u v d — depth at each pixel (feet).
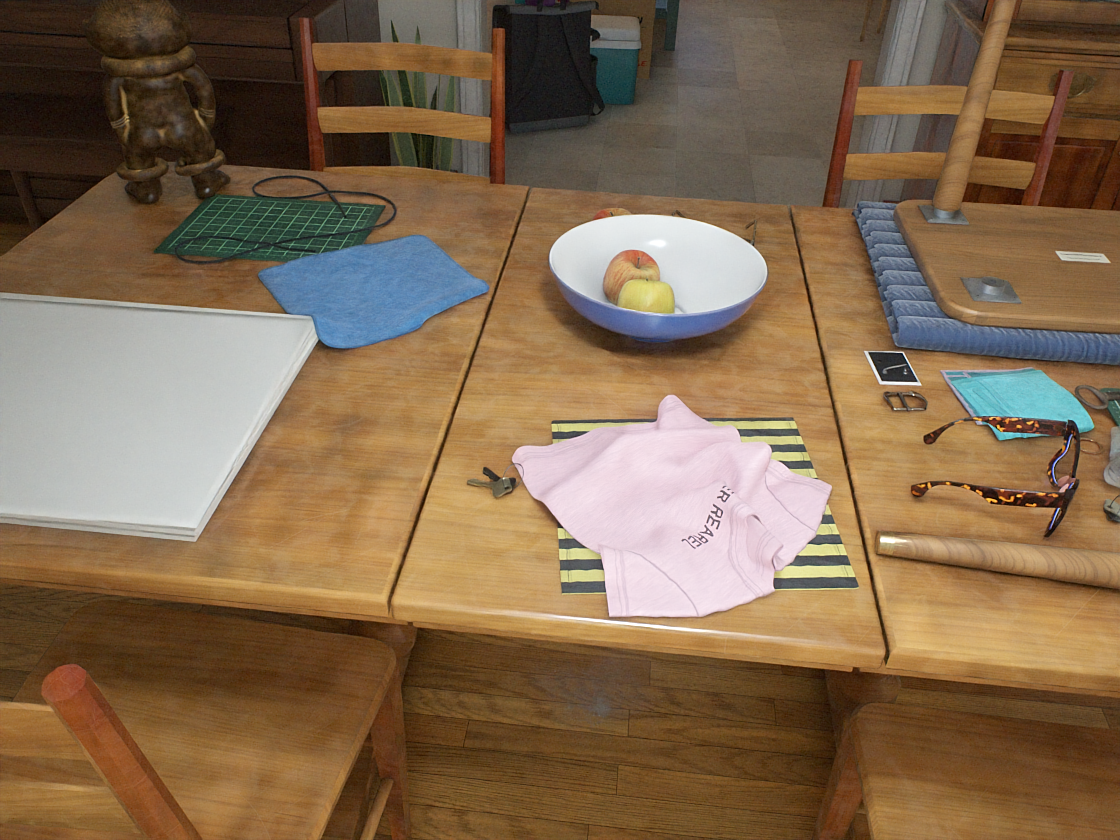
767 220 5.172
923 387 3.860
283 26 8.062
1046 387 3.779
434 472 3.375
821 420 3.661
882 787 3.490
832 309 4.368
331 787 3.421
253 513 3.122
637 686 5.633
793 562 3.019
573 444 3.462
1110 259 4.470
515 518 3.151
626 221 4.407
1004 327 4.045
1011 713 5.558
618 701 5.541
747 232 5.038
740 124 13.919
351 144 9.514
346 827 4.683
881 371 3.939
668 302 3.929
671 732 5.380
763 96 15.049
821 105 14.767
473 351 4.009
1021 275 4.305
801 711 5.524
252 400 3.499
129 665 3.833
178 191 5.228
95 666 3.824
